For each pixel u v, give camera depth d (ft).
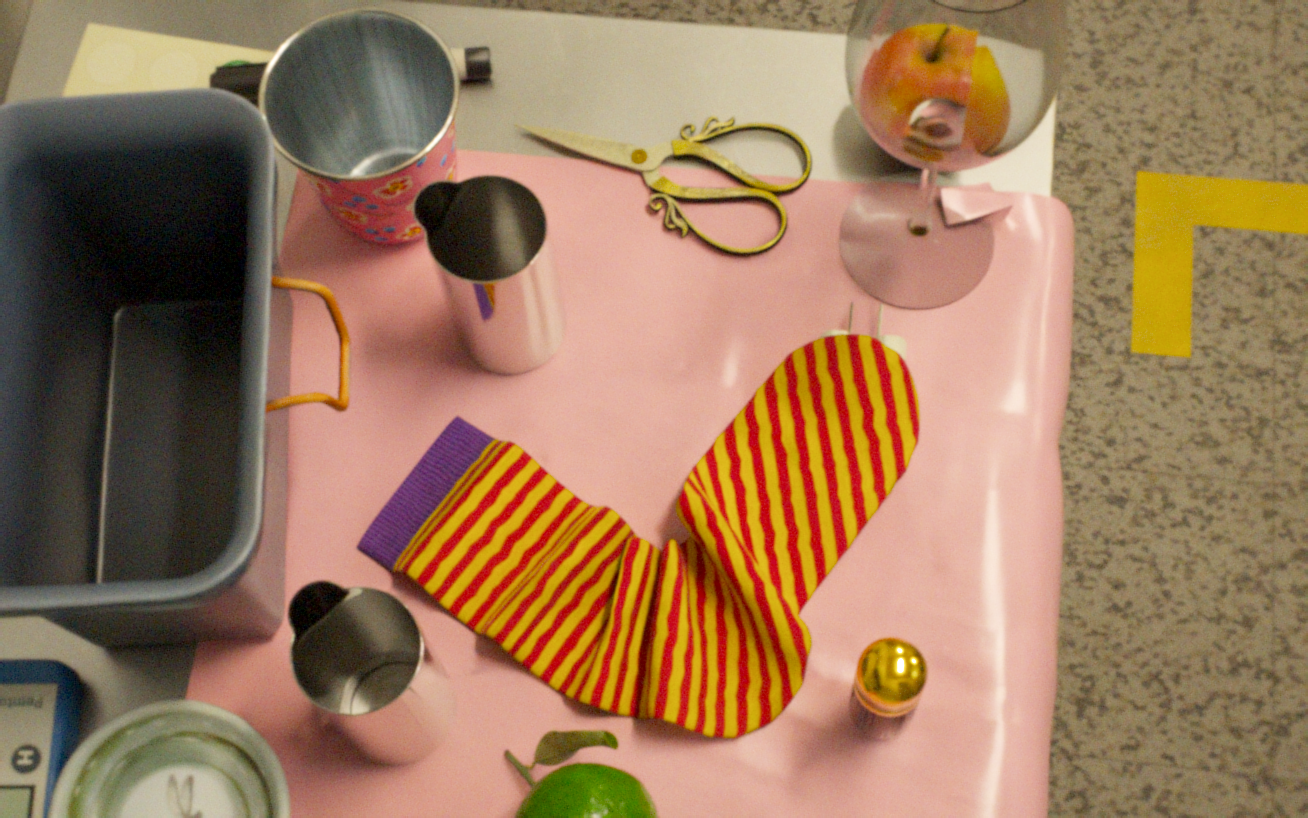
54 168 2.545
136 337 2.839
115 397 2.803
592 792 2.376
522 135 2.943
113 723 2.541
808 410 2.717
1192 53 5.752
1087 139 5.663
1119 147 5.647
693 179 2.895
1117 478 5.267
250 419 2.292
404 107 2.857
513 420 2.756
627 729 2.587
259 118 2.440
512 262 2.802
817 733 2.571
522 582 2.638
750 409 2.737
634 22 3.008
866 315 2.796
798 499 2.682
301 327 2.837
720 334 2.793
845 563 2.654
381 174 2.575
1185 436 5.302
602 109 2.952
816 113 2.929
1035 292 2.788
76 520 2.648
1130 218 5.559
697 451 2.724
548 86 2.973
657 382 2.774
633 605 2.605
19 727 2.561
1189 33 5.778
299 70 2.706
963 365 2.751
